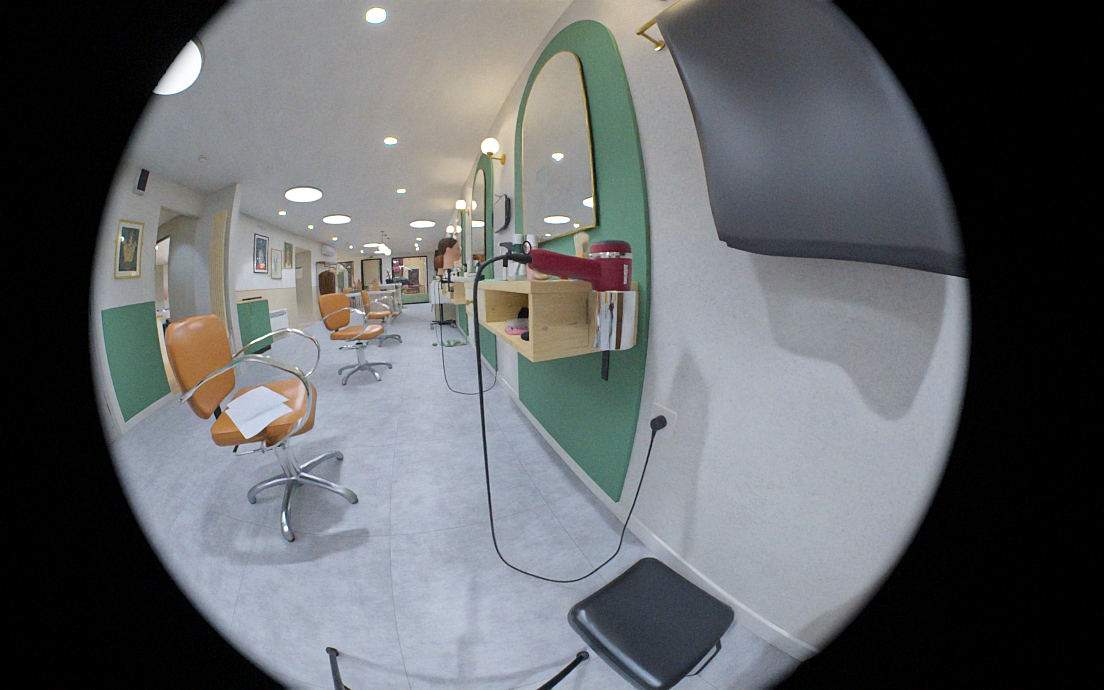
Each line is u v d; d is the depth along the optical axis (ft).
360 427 3.978
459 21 2.037
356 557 1.404
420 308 26.995
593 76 1.875
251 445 2.359
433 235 22.527
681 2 0.486
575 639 0.839
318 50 1.485
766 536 0.730
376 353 9.124
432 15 1.755
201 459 1.222
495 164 5.720
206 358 1.204
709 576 1.002
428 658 0.540
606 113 1.888
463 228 10.621
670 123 1.361
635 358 2.046
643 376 2.018
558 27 2.188
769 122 0.549
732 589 0.736
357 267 30.500
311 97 2.644
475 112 5.187
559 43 2.217
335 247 20.943
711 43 0.553
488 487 1.428
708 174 0.984
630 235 1.963
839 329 0.589
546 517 2.375
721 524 1.112
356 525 1.839
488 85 4.097
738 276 1.186
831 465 0.501
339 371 6.502
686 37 0.657
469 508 2.488
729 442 1.226
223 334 1.672
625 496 2.206
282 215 8.766
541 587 1.437
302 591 0.665
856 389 0.461
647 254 1.839
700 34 0.566
